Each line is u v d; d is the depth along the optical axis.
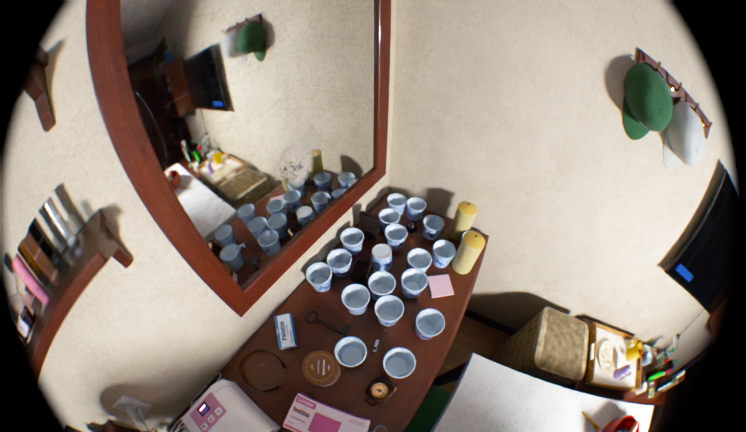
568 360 0.583
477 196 0.844
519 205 0.750
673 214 0.271
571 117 0.462
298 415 0.392
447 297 0.681
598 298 0.675
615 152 0.404
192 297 0.369
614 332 0.601
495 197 0.797
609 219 0.515
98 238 0.127
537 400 0.406
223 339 0.479
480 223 0.908
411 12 0.541
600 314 0.695
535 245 0.792
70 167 0.101
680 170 0.200
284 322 0.597
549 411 0.364
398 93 0.771
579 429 0.263
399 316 0.577
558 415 0.341
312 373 0.467
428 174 0.921
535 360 0.630
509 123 0.609
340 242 0.858
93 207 0.153
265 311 0.613
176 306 0.334
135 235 0.233
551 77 0.436
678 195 0.233
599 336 0.631
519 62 0.471
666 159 0.243
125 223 0.213
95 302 0.160
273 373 0.501
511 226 0.821
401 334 0.600
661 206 0.315
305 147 0.513
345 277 0.744
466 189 0.856
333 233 0.806
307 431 0.363
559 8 0.280
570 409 0.338
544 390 0.423
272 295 0.620
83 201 0.134
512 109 0.575
